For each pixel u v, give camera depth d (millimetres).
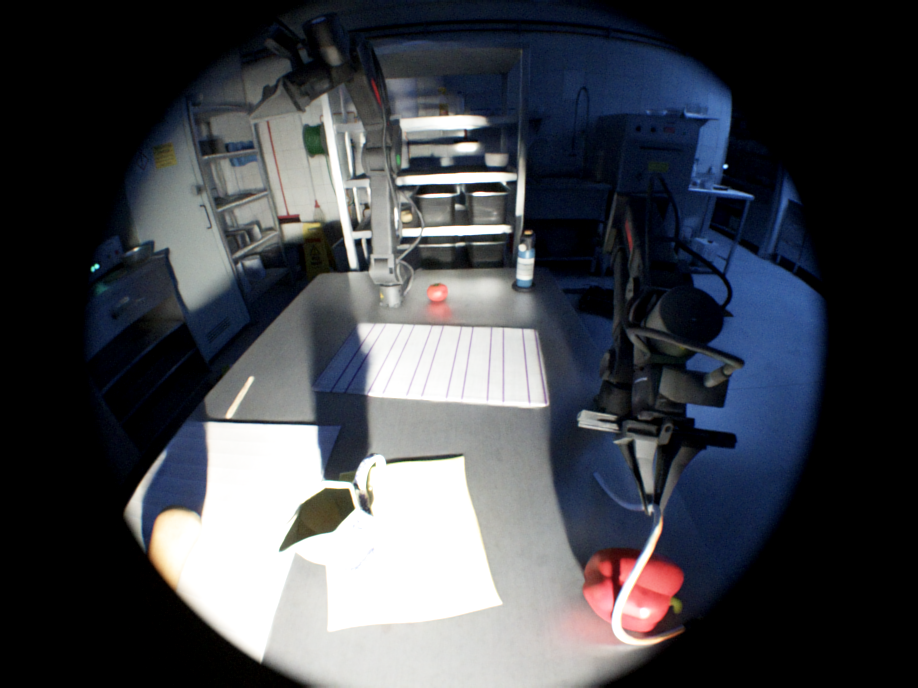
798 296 2900
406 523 387
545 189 2930
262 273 3023
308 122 3186
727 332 2359
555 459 459
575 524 377
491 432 505
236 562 337
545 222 3735
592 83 2938
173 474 437
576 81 2936
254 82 2937
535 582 325
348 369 649
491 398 565
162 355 1731
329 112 902
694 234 3728
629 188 2820
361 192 3592
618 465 443
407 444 491
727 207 4998
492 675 253
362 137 1302
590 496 407
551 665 256
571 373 620
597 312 2684
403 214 1254
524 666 258
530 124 3183
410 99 2783
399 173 1353
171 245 1819
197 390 1991
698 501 1258
